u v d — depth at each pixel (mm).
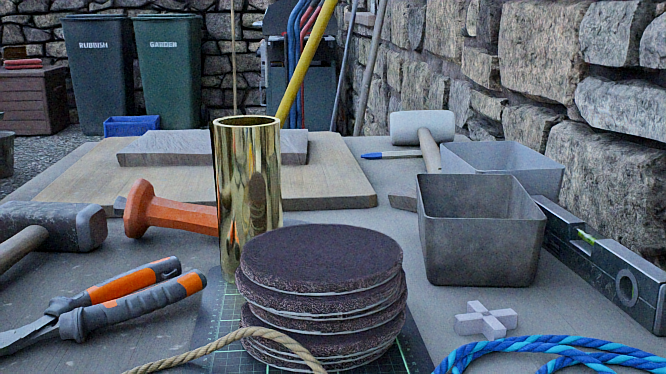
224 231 592
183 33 5207
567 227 637
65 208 684
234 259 592
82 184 882
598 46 907
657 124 791
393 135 1172
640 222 829
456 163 810
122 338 509
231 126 558
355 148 1177
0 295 586
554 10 1080
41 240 663
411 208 813
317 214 807
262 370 459
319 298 435
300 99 2933
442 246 582
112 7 5772
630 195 848
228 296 576
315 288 437
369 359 466
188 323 532
